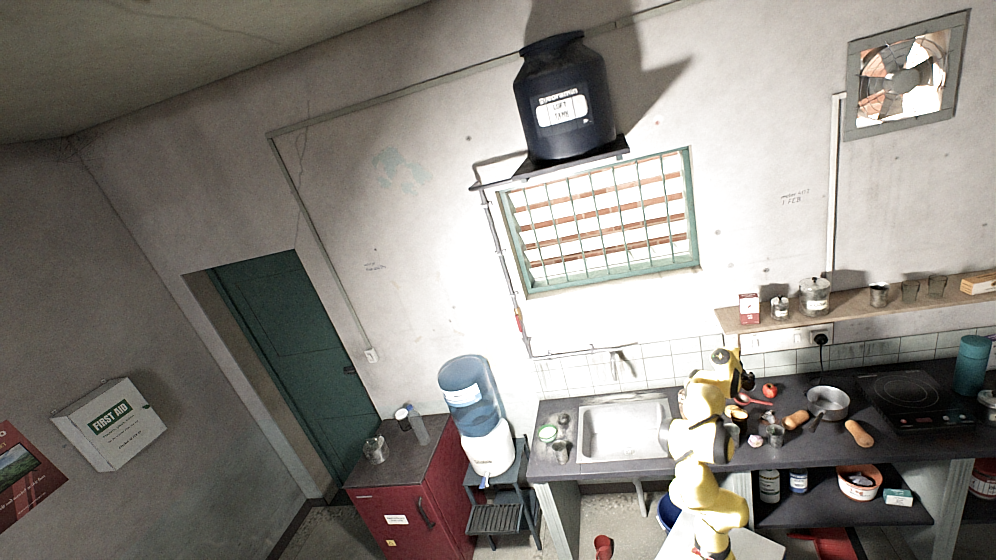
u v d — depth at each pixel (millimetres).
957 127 1639
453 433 2669
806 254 1939
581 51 1462
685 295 2119
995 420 1667
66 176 2234
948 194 1744
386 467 2379
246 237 2368
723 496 1405
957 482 1742
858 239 1876
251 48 1656
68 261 2184
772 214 1885
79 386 2144
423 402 2719
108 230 2376
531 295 2318
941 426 1674
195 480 2601
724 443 1218
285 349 2946
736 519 1363
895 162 1723
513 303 2245
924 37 1517
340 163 2090
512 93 1829
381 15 1727
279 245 2358
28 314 2008
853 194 1799
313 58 1891
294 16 1435
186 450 2579
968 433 1686
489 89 1836
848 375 2103
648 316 2202
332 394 3071
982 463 1871
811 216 1863
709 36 1632
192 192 2293
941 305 1731
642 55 1693
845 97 1640
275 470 3148
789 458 1791
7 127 1759
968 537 2091
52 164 2186
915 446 1695
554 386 2484
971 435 1676
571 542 2390
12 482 1870
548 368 2432
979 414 1701
